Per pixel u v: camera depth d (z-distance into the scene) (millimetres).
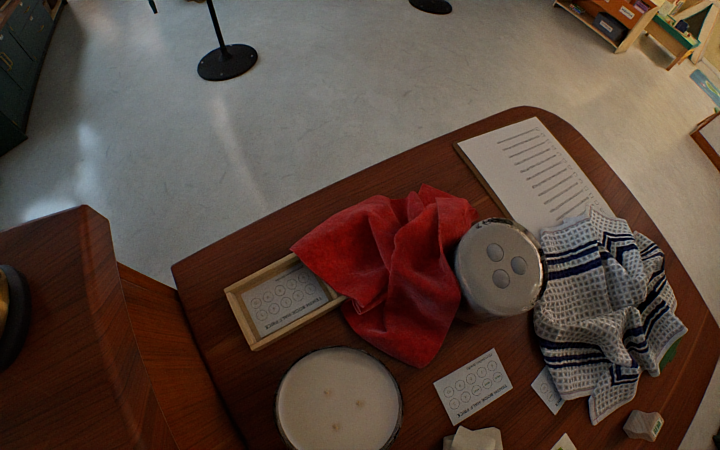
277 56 1641
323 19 1883
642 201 1450
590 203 409
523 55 1957
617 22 2347
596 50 2305
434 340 292
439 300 271
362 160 1337
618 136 1691
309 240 321
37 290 139
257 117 1404
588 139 1614
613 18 2360
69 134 1285
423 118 1494
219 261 324
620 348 290
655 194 1498
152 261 1046
